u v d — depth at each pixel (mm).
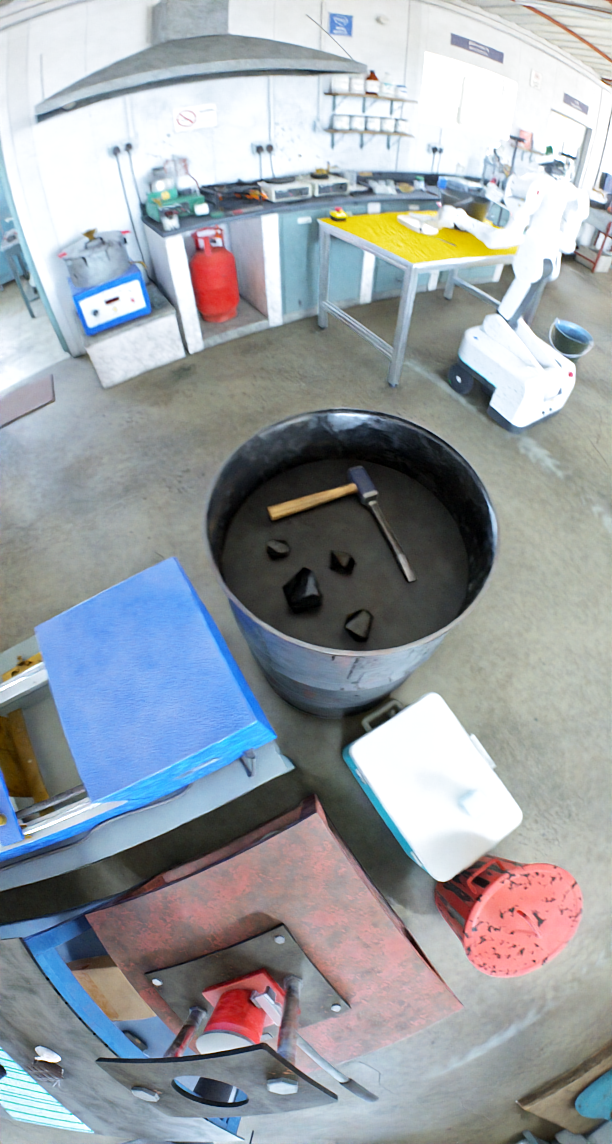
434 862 871
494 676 1467
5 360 2595
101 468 1960
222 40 907
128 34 714
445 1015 457
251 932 581
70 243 1867
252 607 851
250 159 1987
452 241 1865
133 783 464
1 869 581
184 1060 192
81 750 480
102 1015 394
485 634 1554
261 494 1001
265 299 2471
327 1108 426
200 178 1958
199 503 1850
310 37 1204
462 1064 583
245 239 2259
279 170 2146
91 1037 267
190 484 1906
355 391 2279
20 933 715
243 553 916
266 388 2280
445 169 2606
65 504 1841
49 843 607
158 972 498
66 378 2392
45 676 646
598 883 1015
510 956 647
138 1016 542
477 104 2329
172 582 617
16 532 1752
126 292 1927
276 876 647
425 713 1083
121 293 1914
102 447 2038
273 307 2521
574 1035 547
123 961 509
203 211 1833
